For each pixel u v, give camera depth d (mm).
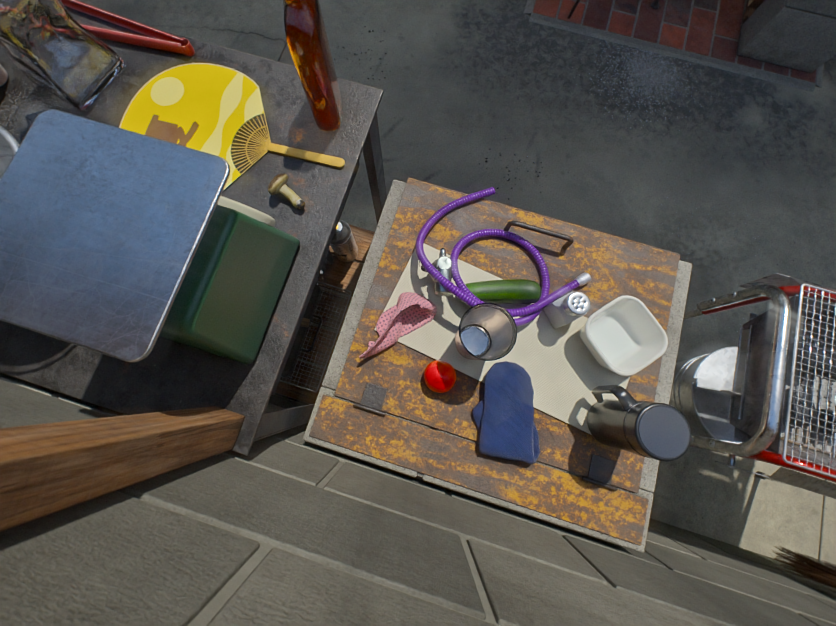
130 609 219
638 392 726
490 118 1533
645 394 726
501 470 700
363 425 716
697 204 1456
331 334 1139
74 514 291
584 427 710
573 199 1461
